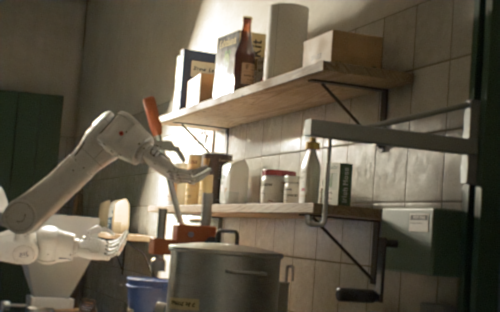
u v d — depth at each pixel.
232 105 2.705
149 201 4.190
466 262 1.789
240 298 1.997
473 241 1.768
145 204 4.250
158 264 2.323
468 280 1.803
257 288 2.017
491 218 1.765
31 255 2.827
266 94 2.451
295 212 2.105
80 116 6.007
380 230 2.204
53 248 2.845
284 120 2.817
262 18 3.092
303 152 2.663
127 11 5.017
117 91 5.055
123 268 4.511
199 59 3.243
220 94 2.850
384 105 2.234
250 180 3.034
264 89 2.371
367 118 2.321
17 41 6.002
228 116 2.962
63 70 6.096
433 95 2.046
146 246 4.160
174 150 2.232
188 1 3.936
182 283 2.028
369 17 2.375
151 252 2.332
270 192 2.493
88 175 2.364
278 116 2.865
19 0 6.020
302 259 2.597
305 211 2.054
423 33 2.112
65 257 2.861
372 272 2.208
